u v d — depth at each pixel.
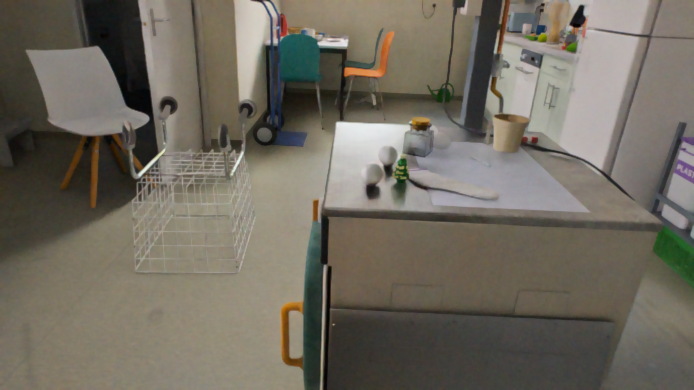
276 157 3.590
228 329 1.759
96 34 4.916
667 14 2.138
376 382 0.952
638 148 2.401
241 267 2.154
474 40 1.368
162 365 1.579
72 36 3.456
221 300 1.920
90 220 2.514
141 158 3.441
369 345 0.928
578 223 0.831
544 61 3.427
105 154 3.488
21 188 2.859
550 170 1.062
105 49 5.108
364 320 0.913
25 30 3.445
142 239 2.351
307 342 1.066
